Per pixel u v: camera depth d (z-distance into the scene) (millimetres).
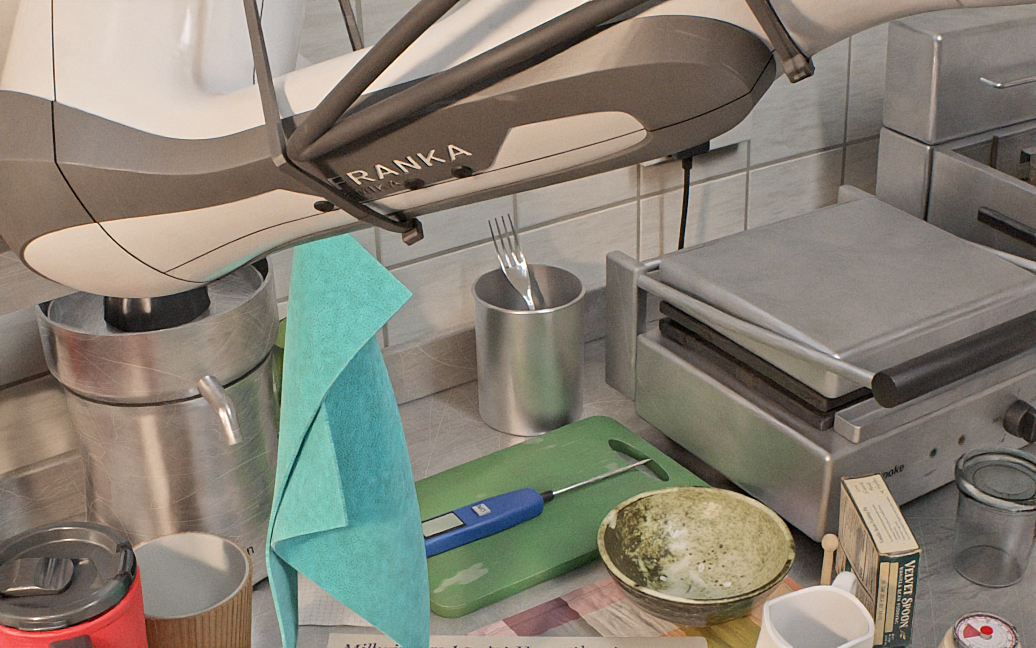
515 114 356
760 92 352
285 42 449
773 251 1208
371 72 343
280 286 1294
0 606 817
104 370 1022
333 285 708
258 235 430
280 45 446
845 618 927
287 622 828
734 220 1512
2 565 859
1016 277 1140
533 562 1141
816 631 952
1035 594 1061
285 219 419
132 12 417
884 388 984
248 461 1106
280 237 435
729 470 1191
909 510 1171
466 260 1375
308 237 437
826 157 1533
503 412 1314
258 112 392
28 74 427
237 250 439
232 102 399
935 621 1049
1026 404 1152
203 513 1103
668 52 331
